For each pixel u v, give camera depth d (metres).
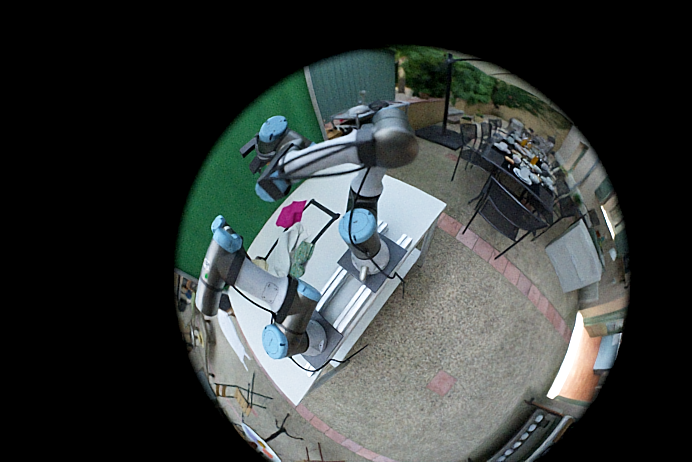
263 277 0.228
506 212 0.878
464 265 1.455
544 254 1.516
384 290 1.153
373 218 0.336
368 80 0.959
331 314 0.518
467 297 1.369
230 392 0.754
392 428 0.993
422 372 1.184
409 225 0.617
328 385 1.120
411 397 1.111
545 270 1.451
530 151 1.077
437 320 1.314
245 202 0.436
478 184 1.802
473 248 1.508
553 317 1.275
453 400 1.088
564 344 1.144
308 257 0.575
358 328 1.073
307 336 0.370
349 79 0.762
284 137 0.149
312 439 0.835
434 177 1.803
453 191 1.732
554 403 0.691
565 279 1.288
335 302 0.530
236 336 1.144
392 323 1.308
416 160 1.920
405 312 1.335
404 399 1.104
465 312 1.331
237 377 0.941
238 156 0.219
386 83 1.198
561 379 0.970
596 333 0.853
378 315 1.326
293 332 0.288
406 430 0.985
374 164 0.188
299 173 0.173
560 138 2.028
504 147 0.997
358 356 1.220
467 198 1.706
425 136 2.118
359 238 0.324
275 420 0.824
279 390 1.030
